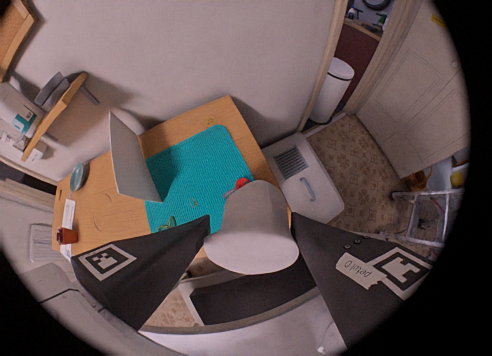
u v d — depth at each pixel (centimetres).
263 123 56.9
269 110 50.7
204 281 50.2
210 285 48.3
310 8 20.6
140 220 21.3
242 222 8.4
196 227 7.9
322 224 5.5
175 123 33.2
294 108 56.0
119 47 17.6
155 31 18.5
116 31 15.1
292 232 8.2
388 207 52.1
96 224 21.2
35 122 11.6
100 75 19.6
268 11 20.8
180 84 30.0
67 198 26.9
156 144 30.9
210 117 31.4
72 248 16.6
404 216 38.9
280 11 21.0
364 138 92.3
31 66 8.1
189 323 39.2
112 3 11.1
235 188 21.5
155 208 22.0
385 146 73.7
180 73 27.7
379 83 64.8
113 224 21.1
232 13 20.1
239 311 31.3
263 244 6.8
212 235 7.9
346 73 64.9
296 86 44.1
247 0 18.2
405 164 50.9
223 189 22.1
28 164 19.8
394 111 57.2
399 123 54.3
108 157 32.4
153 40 19.7
